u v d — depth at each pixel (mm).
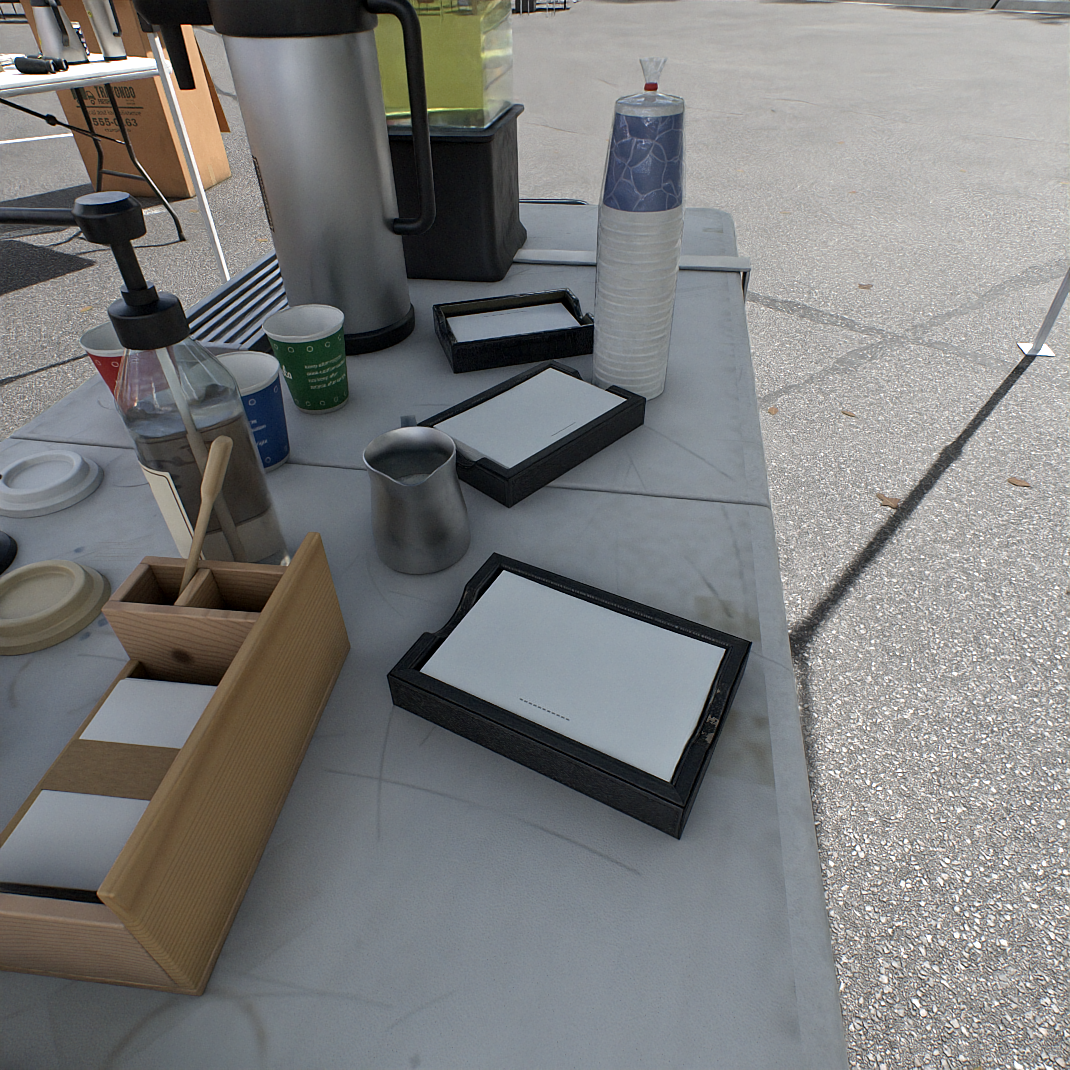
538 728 404
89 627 515
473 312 897
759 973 335
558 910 358
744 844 382
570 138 5365
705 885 366
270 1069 310
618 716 414
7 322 2825
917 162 4554
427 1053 313
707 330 893
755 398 763
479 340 801
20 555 579
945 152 4741
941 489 1860
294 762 414
